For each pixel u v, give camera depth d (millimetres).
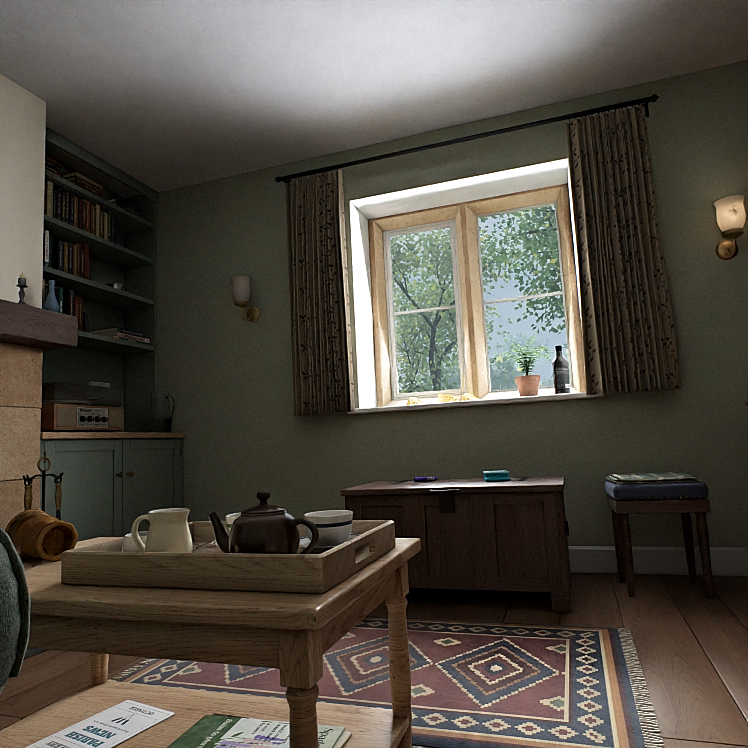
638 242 2654
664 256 2710
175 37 2346
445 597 2377
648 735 1216
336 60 2536
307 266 3166
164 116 2890
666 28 2440
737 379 2563
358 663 1686
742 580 2405
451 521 2267
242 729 1026
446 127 3125
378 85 2728
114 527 2900
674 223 2710
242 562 788
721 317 2608
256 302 3404
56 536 1116
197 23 2275
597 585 2443
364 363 3270
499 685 1487
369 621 2081
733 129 2668
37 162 2643
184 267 3597
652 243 2639
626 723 1261
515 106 2959
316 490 3163
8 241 2468
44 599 810
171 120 2927
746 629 1827
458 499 2259
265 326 3368
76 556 880
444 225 3484
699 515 2209
